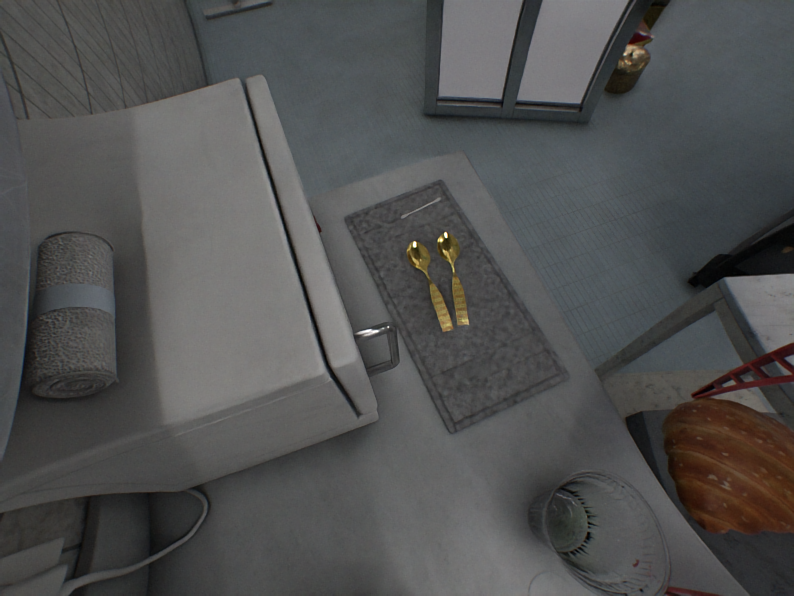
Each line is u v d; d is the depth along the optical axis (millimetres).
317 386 320
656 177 1805
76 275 293
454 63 1798
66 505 421
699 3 2239
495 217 667
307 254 343
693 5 2240
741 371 370
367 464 516
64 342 268
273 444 441
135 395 296
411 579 459
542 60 1733
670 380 1204
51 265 294
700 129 1907
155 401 293
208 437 339
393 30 2368
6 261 126
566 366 556
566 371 549
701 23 2183
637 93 2038
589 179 1818
